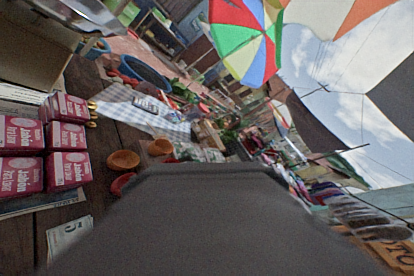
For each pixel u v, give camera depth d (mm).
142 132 622
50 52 322
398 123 1410
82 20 274
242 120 2068
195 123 1183
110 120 530
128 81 1130
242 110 11662
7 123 256
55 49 319
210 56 5338
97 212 336
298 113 2479
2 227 232
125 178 411
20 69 338
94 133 451
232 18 1988
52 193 298
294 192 1868
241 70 2653
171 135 782
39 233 256
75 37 362
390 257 2061
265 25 1835
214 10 1955
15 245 231
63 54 333
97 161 406
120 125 552
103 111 530
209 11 1957
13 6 276
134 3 3081
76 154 309
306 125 2846
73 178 280
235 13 1894
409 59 871
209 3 1837
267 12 1603
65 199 308
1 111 316
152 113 758
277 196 58
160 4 3380
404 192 3654
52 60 337
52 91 431
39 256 241
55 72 365
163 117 835
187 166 100
